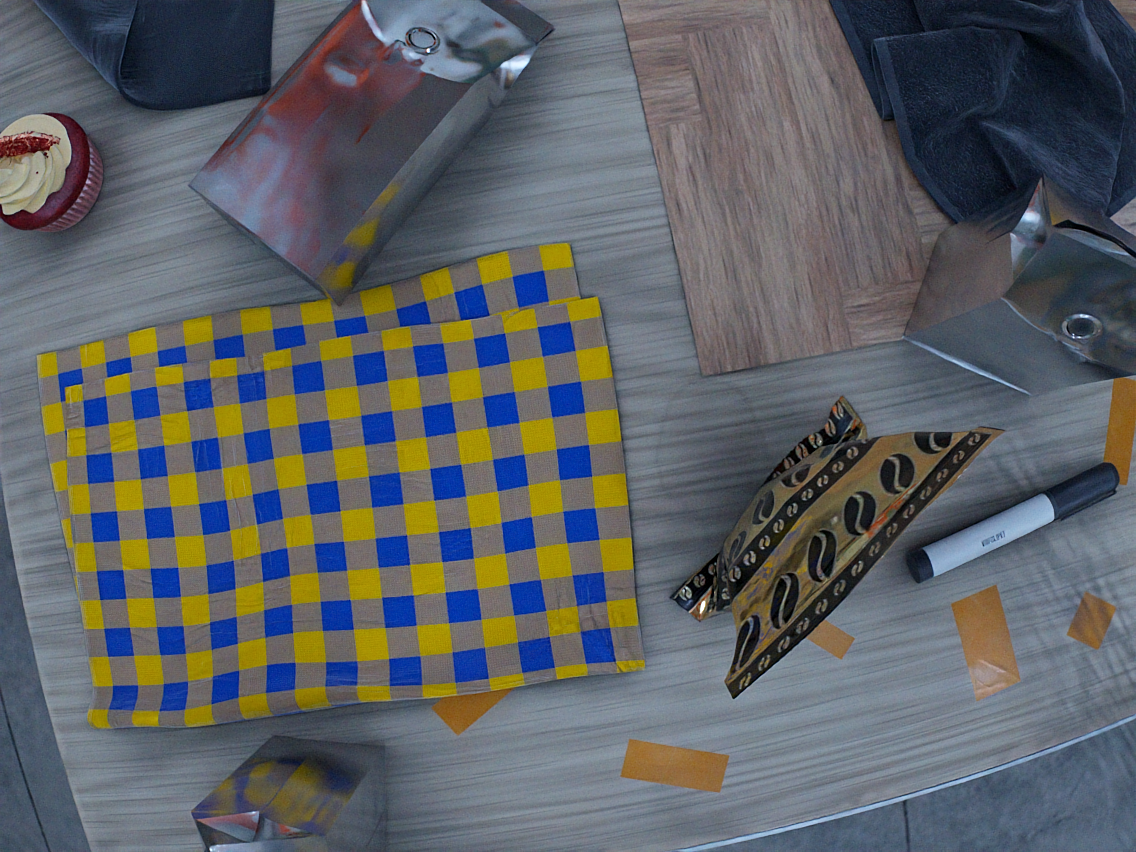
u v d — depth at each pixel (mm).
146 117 523
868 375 513
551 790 504
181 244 519
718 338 513
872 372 513
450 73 461
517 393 512
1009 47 505
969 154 514
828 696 505
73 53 526
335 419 512
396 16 468
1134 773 1280
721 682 506
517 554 508
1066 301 375
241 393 512
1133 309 363
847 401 511
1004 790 1283
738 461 511
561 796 504
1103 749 1283
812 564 374
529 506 509
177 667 506
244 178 451
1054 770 1283
